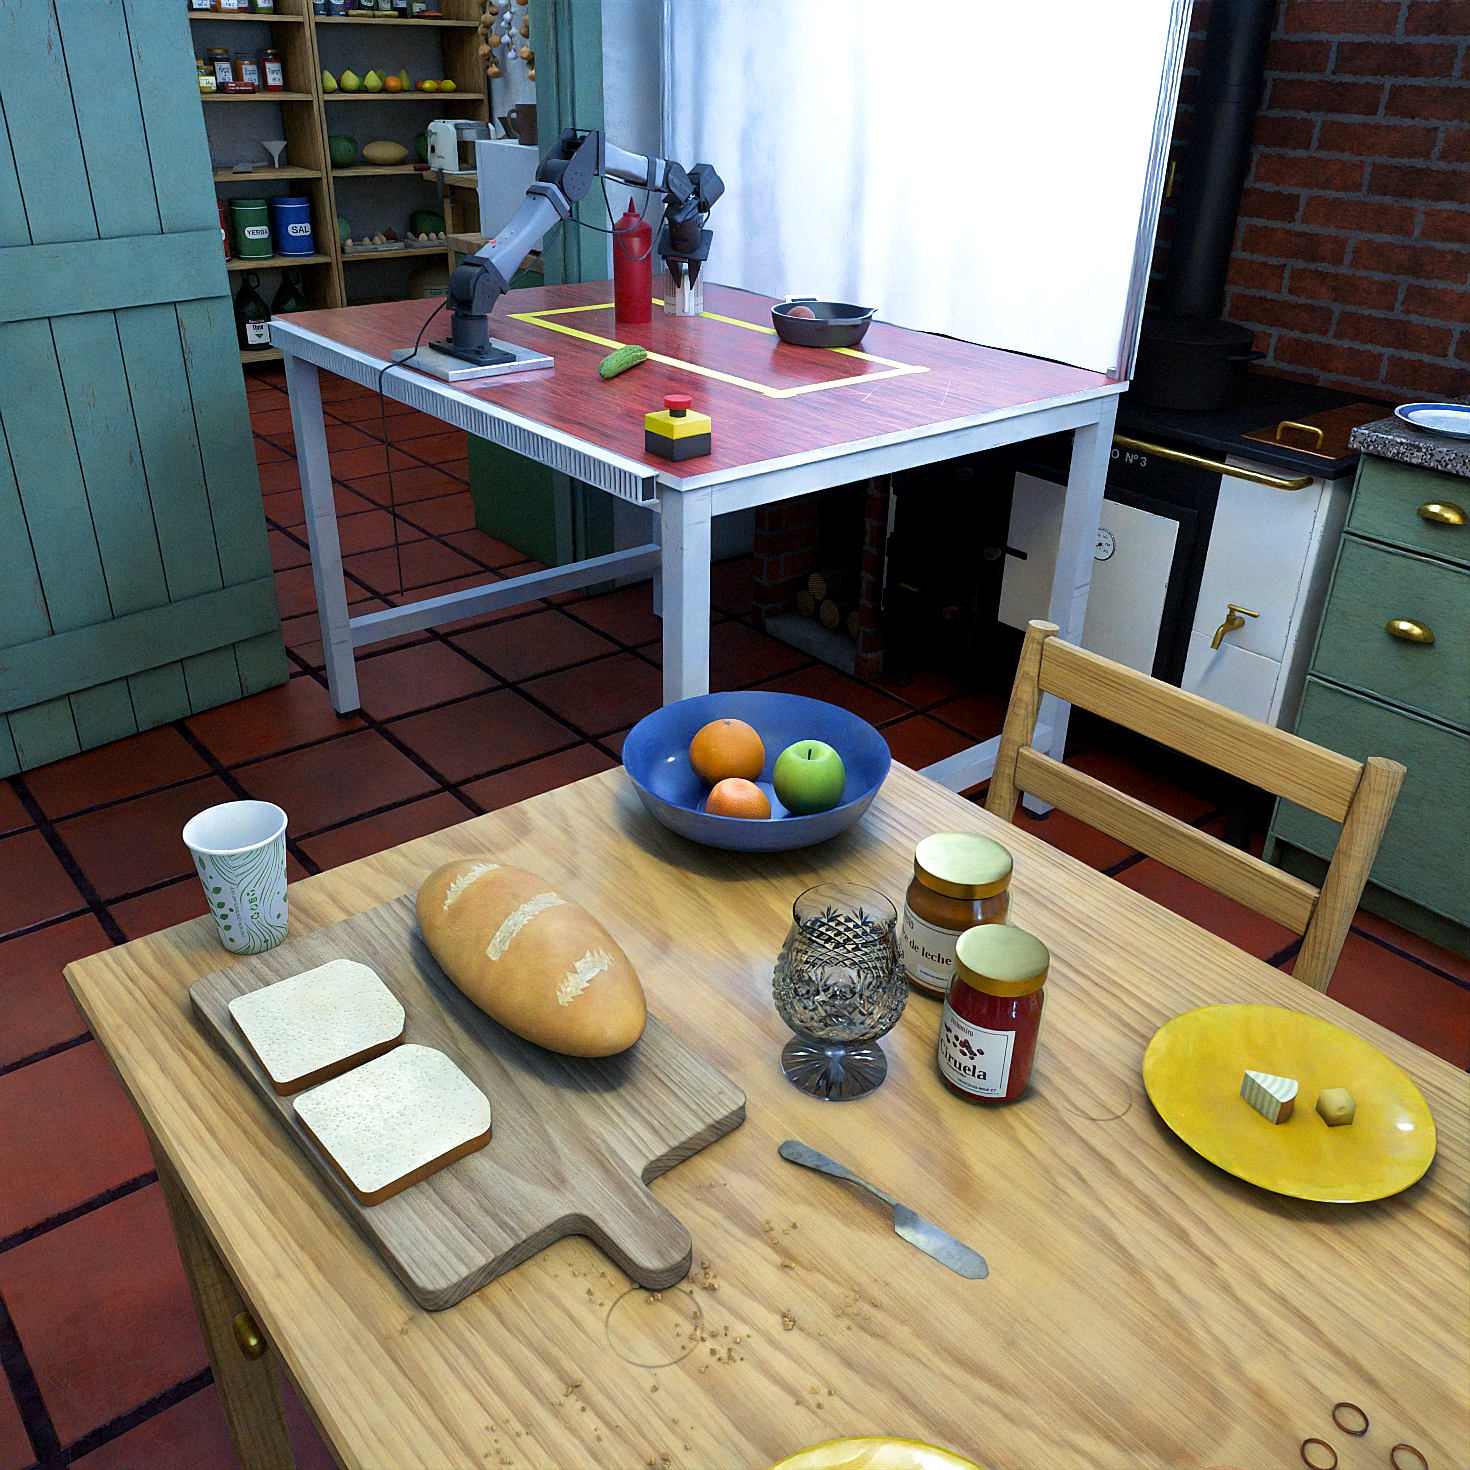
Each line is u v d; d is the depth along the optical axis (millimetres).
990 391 2261
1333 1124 939
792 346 2548
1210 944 1141
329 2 5681
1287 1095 935
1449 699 2209
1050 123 2358
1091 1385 763
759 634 3596
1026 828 2743
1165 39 2139
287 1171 890
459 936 992
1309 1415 750
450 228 5769
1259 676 2486
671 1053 973
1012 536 2822
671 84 3084
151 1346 1623
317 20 5612
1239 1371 773
